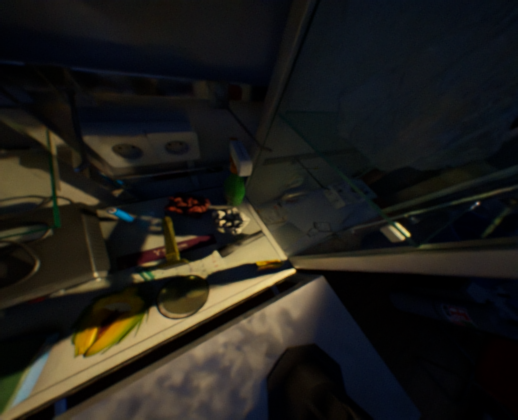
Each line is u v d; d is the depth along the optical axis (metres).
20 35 0.140
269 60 0.235
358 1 0.169
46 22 0.139
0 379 0.201
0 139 0.205
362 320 1.261
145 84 0.193
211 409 0.326
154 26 0.164
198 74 0.218
